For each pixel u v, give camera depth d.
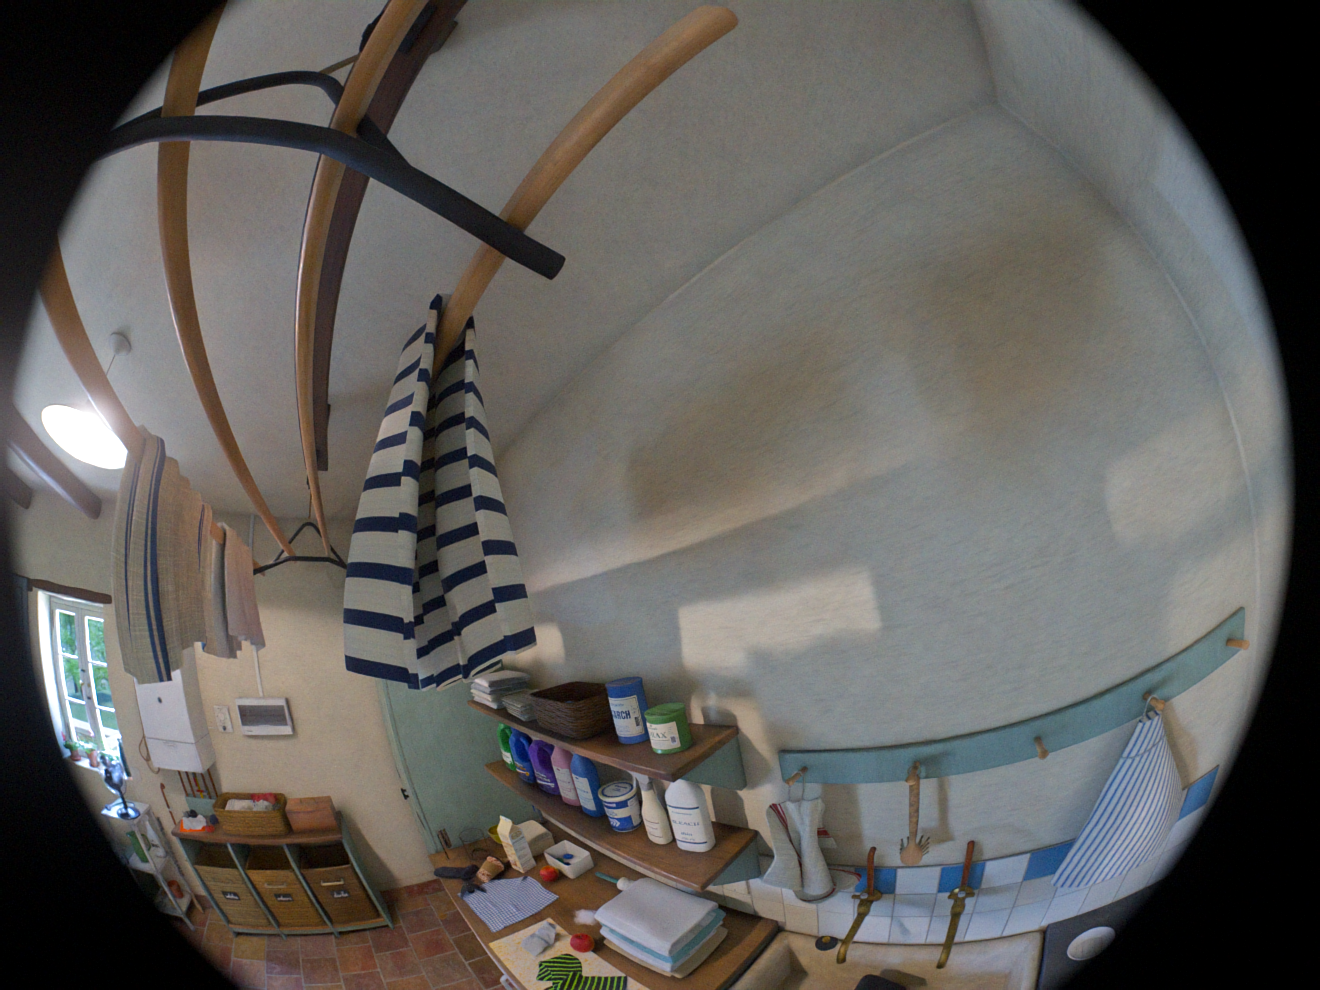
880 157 0.508
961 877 0.257
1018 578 0.377
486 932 0.485
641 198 0.628
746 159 0.551
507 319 0.888
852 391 0.609
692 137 0.496
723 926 0.523
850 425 0.611
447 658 0.259
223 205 0.216
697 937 0.440
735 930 0.496
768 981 0.309
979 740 0.353
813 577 0.644
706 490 0.834
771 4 0.207
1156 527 0.177
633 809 0.752
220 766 0.642
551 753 1.032
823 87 0.366
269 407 0.798
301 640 1.446
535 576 1.354
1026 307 0.356
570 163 0.128
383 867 1.066
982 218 0.382
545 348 1.046
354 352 0.785
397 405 0.221
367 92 0.074
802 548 0.665
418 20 0.108
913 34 0.181
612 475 1.067
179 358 0.402
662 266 0.834
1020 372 0.381
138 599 0.103
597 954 0.445
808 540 0.658
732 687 0.740
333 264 0.386
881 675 0.525
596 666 1.071
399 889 1.023
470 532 0.236
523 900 0.681
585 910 0.651
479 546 0.236
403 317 0.752
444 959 0.579
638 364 1.022
